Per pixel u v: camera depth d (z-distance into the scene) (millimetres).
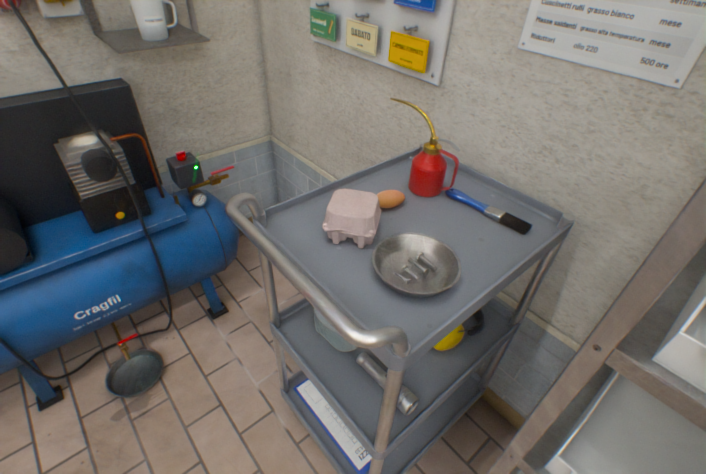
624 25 643
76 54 1189
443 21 884
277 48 1479
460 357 921
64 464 1138
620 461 685
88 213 1155
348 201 711
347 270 673
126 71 1299
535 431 630
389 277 661
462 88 929
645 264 399
